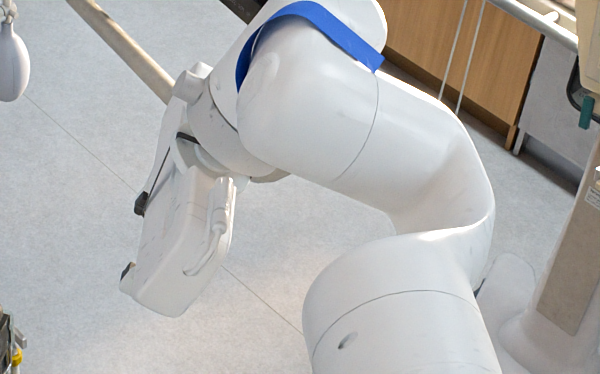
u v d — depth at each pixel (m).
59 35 3.258
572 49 1.750
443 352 0.465
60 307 2.434
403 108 0.629
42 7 3.365
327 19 0.644
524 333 2.258
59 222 2.643
